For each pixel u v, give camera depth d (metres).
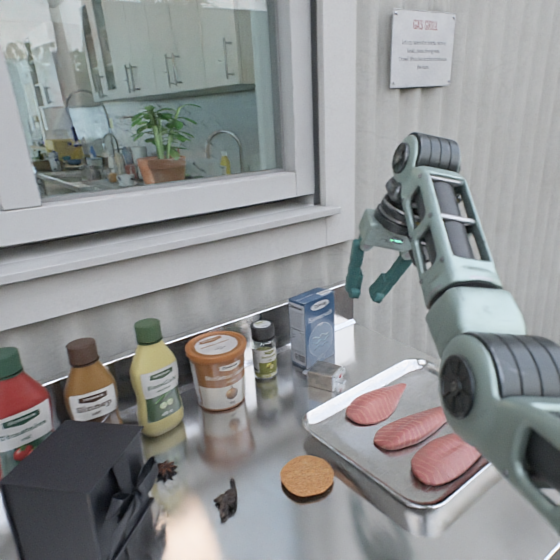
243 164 2.883
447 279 0.480
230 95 3.011
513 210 1.532
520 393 0.377
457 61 1.179
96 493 0.512
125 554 0.554
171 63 2.762
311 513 0.591
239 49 2.235
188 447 0.716
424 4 1.061
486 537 0.553
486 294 0.462
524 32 1.324
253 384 0.869
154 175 0.979
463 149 1.292
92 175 3.827
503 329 0.443
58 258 0.720
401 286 1.279
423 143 0.579
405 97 1.119
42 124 6.745
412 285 1.322
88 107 5.267
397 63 1.050
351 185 1.036
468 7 1.151
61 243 0.816
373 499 0.607
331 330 0.936
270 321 0.871
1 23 6.241
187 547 0.557
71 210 0.741
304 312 0.869
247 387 0.861
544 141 1.509
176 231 0.863
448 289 0.469
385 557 0.533
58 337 0.771
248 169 2.836
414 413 0.759
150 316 0.859
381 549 0.542
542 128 1.494
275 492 0.625
